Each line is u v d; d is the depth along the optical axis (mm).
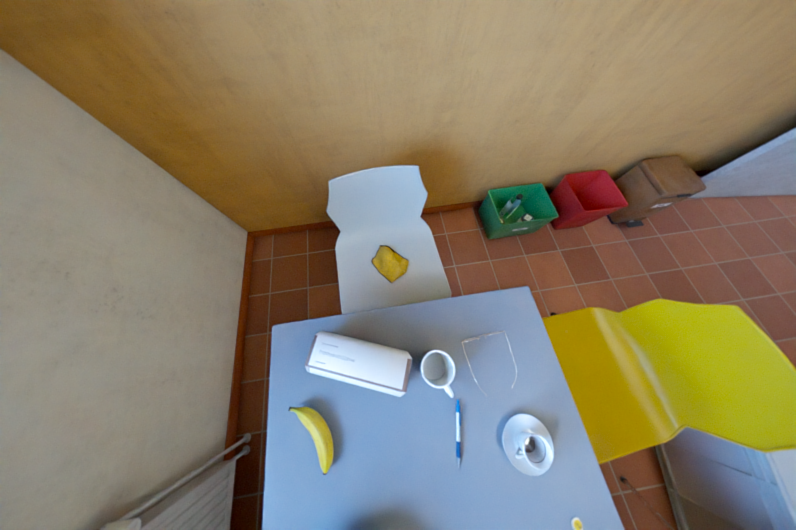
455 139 1088
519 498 537
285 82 755
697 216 1653
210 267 1189
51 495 564
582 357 910
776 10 776
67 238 660
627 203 1357
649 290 1451
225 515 941
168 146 902
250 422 1207
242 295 1402
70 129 702
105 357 707
